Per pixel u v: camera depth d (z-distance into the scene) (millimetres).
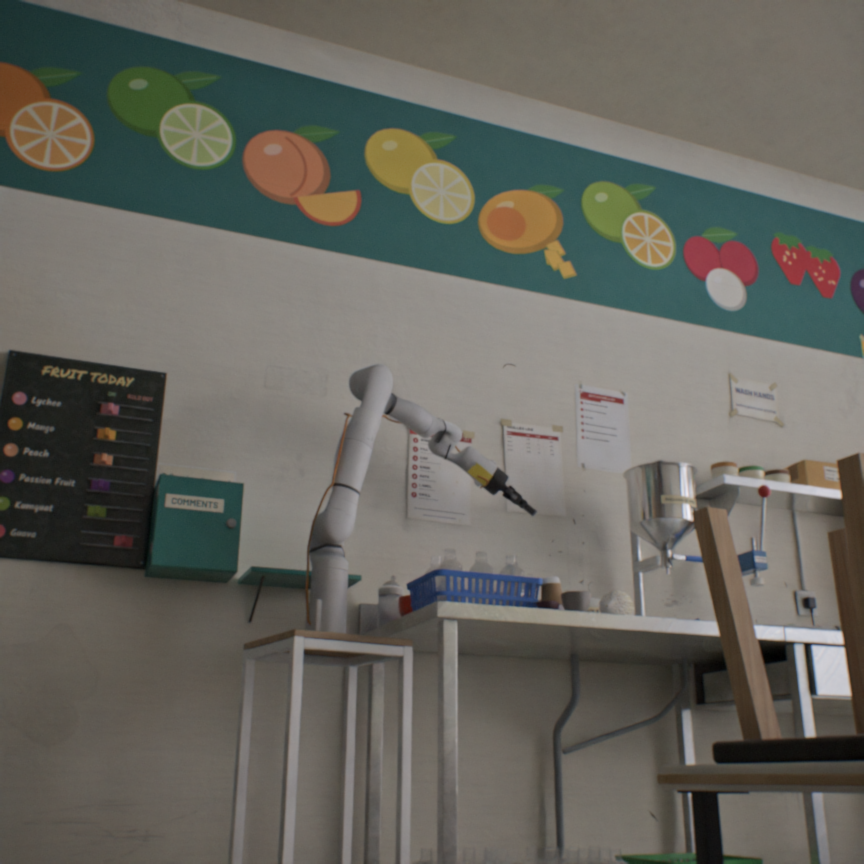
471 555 2927
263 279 2963
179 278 2862
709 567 1181
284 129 3163
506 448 3086
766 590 3295
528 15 3222
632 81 3523
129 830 2356
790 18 3223
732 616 1141
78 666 2429
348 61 3351
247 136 3103
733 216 3814
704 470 3359
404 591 2812
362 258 3118
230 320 2879
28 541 2461
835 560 1287
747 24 3251
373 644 2248
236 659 2577
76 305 2721
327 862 2500
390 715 2682
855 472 993
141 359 2741
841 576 1271
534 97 3611
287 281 2991
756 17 3221
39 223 2756
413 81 3430
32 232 2740
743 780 1020
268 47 3245
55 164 2830
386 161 3274
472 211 3342
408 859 2143
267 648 2264
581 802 2808
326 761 2579
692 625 2404
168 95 3043
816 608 3333
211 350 2827
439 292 3186
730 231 3781
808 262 3890
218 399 2788
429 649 2707
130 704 2446
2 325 2627
